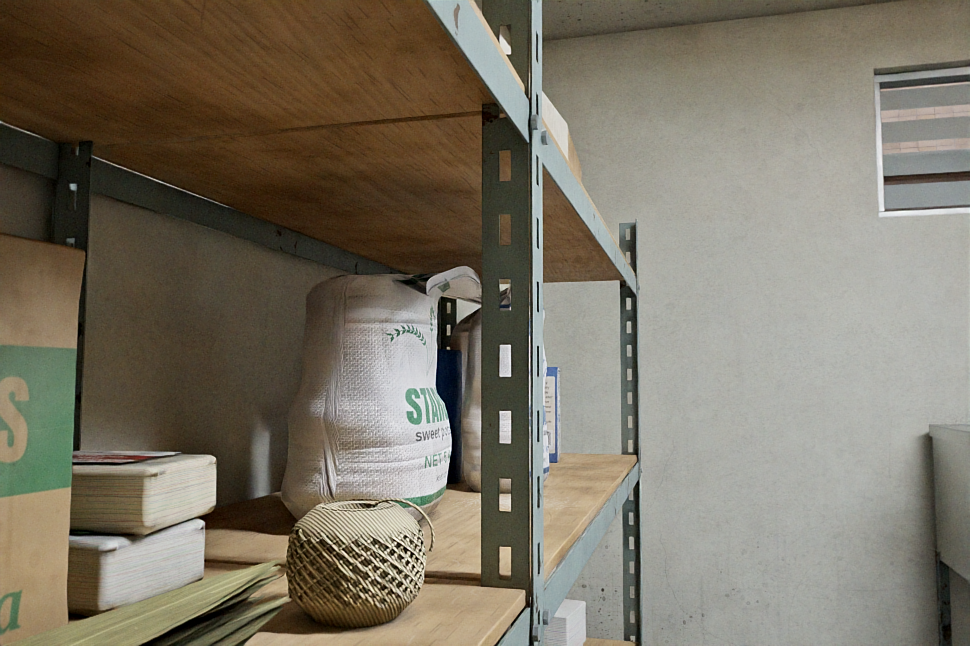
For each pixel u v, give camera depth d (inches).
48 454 17.29
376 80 22.39
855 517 90.16
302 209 39.25
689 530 94.79
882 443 90.01
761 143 96.01
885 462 89.78
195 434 36.80
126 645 11.66
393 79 22.31
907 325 90.26
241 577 15.92
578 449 99.01
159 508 20.94
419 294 32.84
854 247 92.36
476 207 38.70
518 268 23.59
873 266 91.67
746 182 96.12
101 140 28.05
